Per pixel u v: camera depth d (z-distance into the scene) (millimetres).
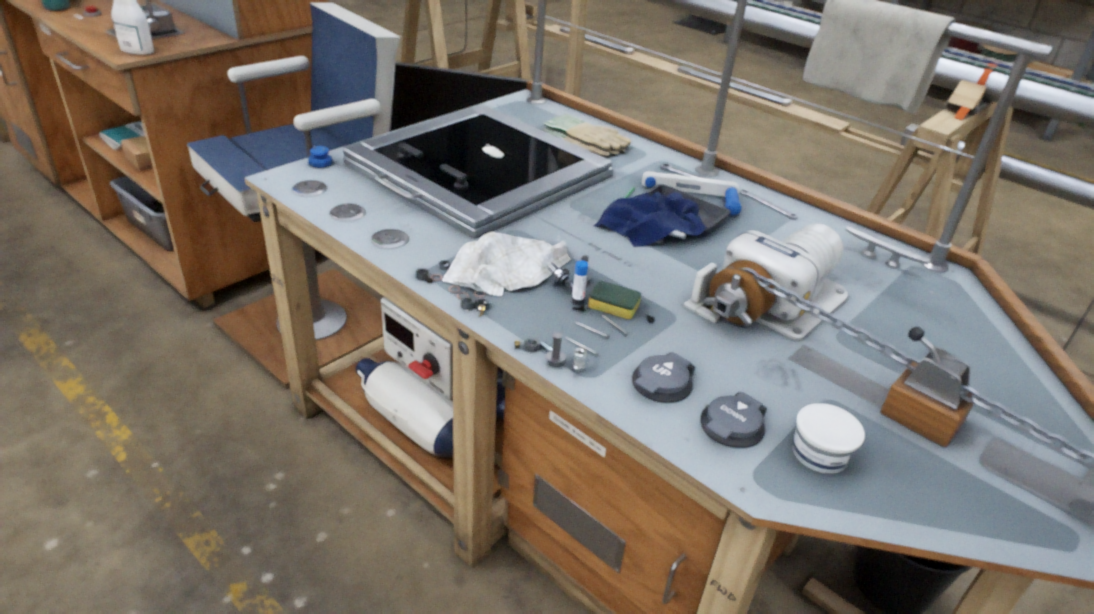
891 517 1182
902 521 1177
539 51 2384
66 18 2467
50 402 2354
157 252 2899
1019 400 1430
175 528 2017
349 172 1992
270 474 2185
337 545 2009
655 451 1262
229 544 1989
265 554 1972
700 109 4725
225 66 2419
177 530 2012
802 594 1982
